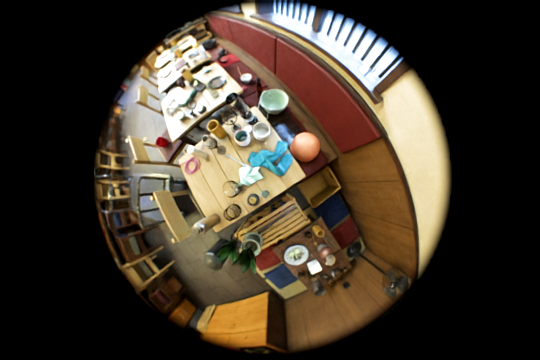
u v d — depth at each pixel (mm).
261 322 713
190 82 705
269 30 469
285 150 650
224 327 701
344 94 474
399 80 208
